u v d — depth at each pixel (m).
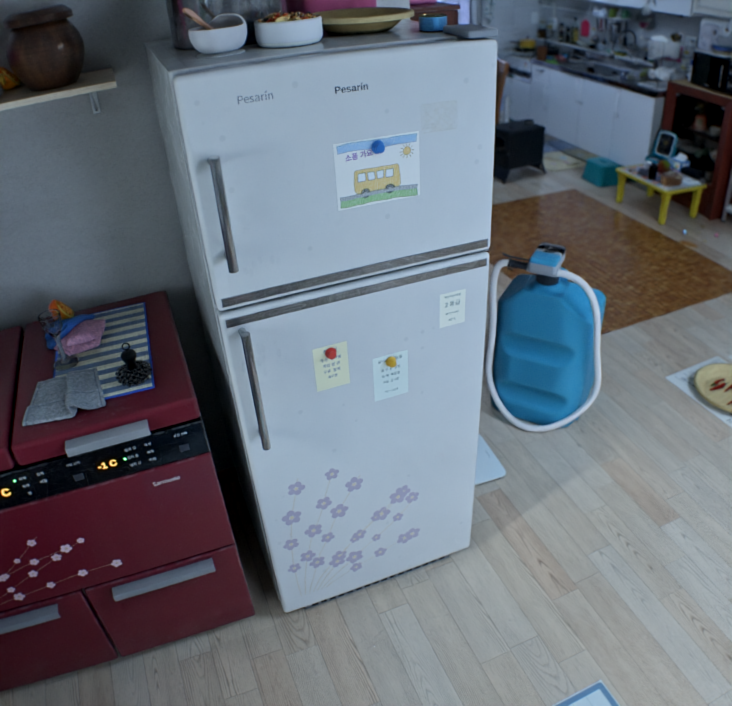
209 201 1.284
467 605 2.108
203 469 1.661
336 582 2.086
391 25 1.438
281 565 1.941
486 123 1.416
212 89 1.171
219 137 1.224
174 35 1.448
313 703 1.853
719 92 4.249
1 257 1.880
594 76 5.211
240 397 1.562
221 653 2.010
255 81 1.192
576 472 2.583
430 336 1.682
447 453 1.948
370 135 1.334
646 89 4.749
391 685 1.888
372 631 2.051
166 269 2.107
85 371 1.644
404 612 2.104
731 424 2.738
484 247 1.596
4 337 1.845
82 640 1.835
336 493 1.861
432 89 1.328
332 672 1.937
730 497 2.390
